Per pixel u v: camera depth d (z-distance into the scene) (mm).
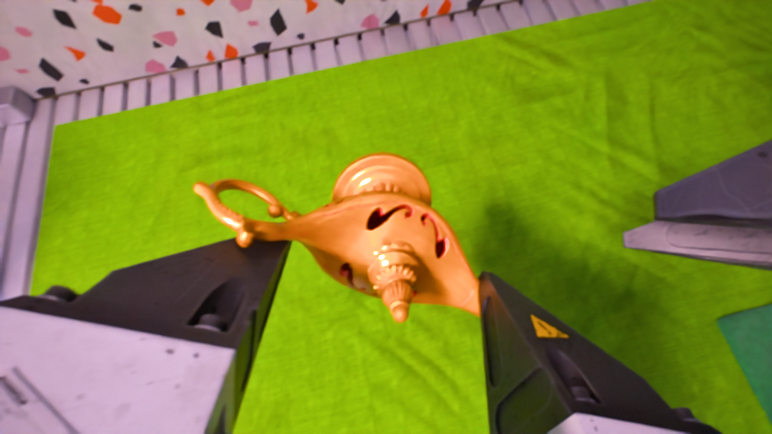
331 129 529
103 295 75
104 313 71
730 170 64
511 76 541
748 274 422
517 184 480
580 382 94
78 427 55
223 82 575
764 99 500
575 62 542
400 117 529
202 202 501
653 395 95
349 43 585
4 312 63
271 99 555
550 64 544
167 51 554
